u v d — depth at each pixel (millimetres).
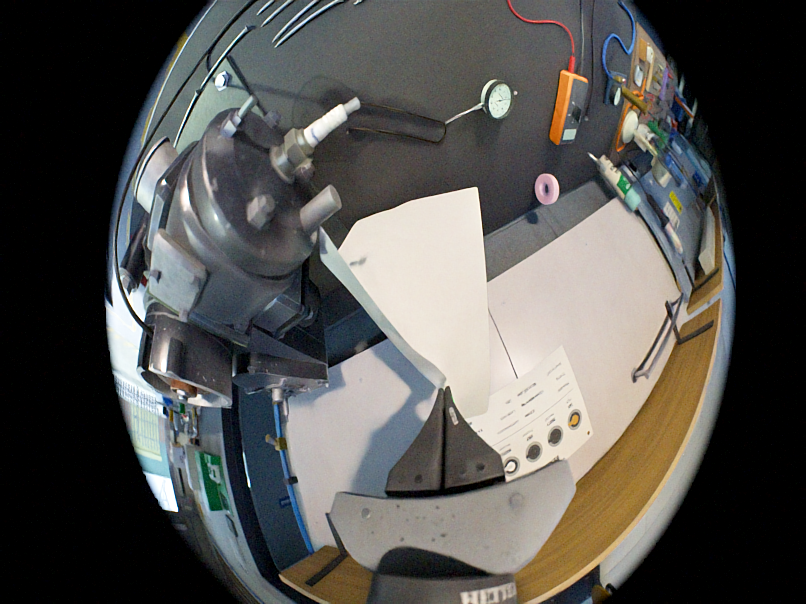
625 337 266
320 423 418
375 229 283
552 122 264
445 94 205
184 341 58
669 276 240
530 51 153
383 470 338
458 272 222
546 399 301
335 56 123
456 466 77
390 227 283
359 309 556
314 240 127
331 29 95
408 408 382
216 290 64
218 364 92
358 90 167
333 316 516
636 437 147
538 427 286
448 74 182
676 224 224
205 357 77
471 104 225
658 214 262
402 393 398
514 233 500
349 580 145
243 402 802
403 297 228
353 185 267
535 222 492
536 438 279
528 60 167
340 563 200
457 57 164
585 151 353
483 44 150
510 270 430
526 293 398
